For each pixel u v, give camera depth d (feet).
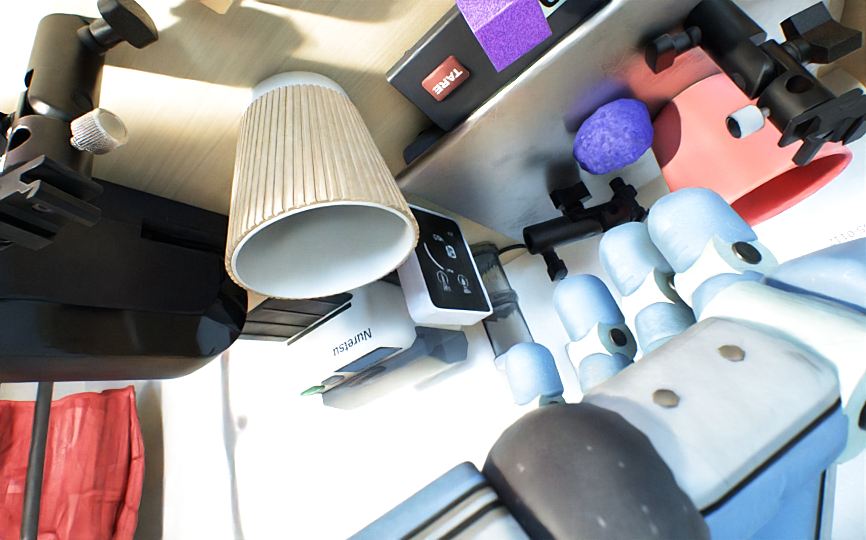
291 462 2.685
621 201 1.226
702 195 0.261
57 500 2.994
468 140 0.954
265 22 0.723
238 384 3.243
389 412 2.286
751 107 0.714
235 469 3.040
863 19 1.107
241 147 0.744
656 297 0.292
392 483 2.175
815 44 0.696
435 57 0.818
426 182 1.044
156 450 3.861
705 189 0.268
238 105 0.848
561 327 1.815
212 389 3.466
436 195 1.106
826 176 0.981
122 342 0.818
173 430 3.737
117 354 0.813
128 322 0.825
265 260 0.825
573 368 1.747
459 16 0.764
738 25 0.751
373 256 0.895
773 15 0.896
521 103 0.900
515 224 1.392
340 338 1.458
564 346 1.790
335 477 2.426
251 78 0.806
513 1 0.481
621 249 0.320
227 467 3.107
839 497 1.203
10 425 3.034
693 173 0.974
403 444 2.186
